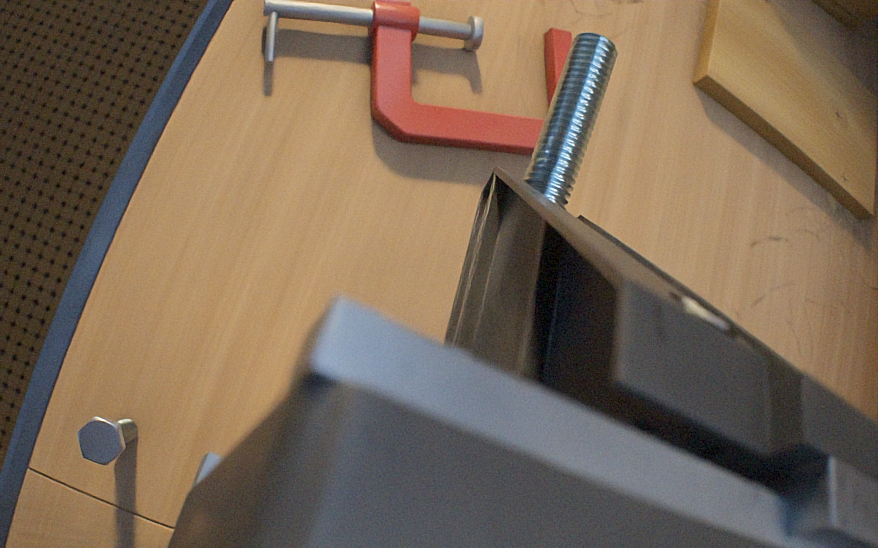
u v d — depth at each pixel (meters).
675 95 0.443
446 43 0.394
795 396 0.051
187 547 0.059
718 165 0.444
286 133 0.355
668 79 0.444
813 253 0.463
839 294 0.467
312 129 0.360
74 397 0.301
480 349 0.115
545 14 0.421
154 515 0.302
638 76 0.435
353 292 0.351
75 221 1.133
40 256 1.103
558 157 0.141
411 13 0.366
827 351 0.453
